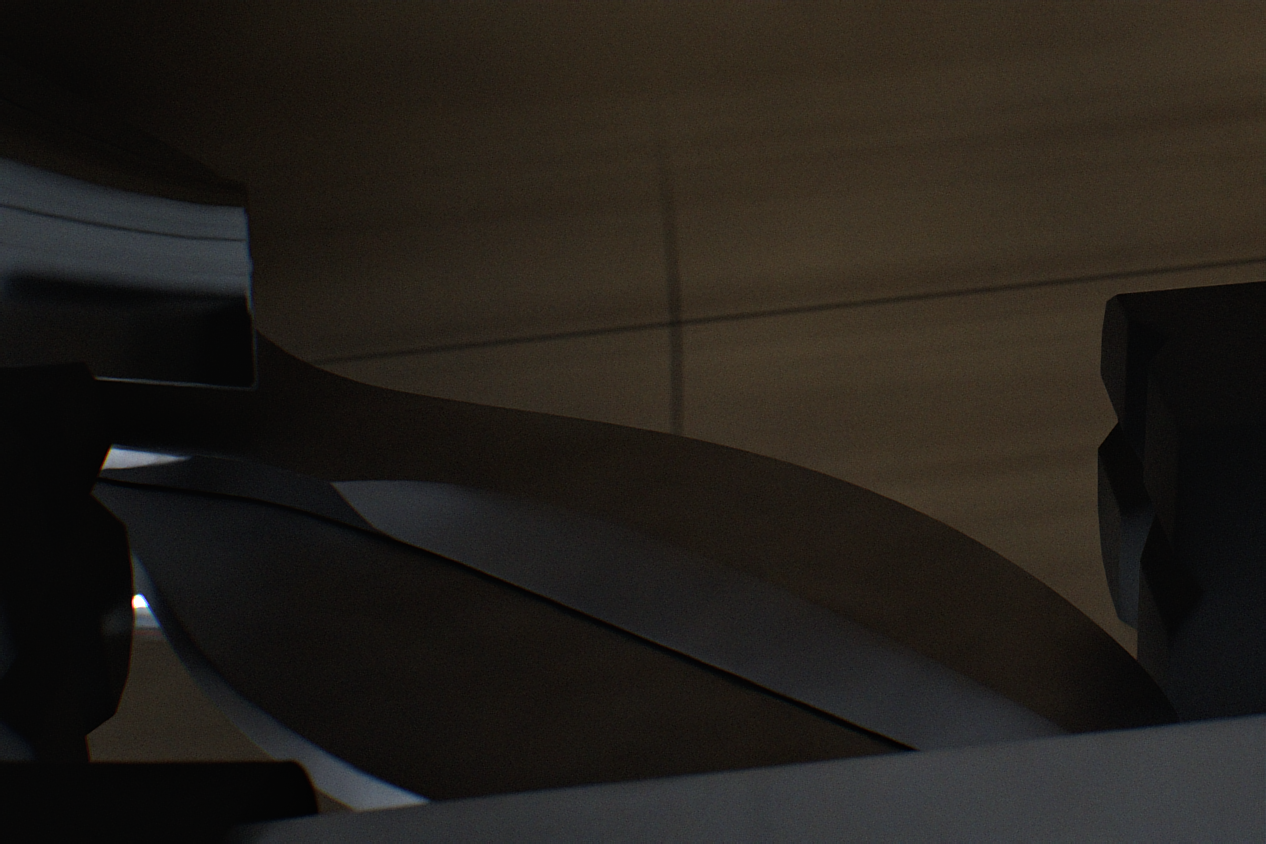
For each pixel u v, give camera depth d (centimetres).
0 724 8.9
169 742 17.1
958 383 16.6
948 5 15.7
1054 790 5.8
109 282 11.7
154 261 11.7
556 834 5.6
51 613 9.6
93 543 10.2
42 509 9.2
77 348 11.7
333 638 10.1
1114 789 5.8
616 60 15.8
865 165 16.1
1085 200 16.2
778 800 5.8
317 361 16.3
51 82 13.8
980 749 6.1
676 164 16.0
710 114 15.9
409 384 16.4
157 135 15.8
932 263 16.3
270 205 15.9
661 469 11.7
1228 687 10.1
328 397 12.3
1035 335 16.5
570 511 11.1
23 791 5.7
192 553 10.8
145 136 13.3
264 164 15.9
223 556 10.8
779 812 5.7
